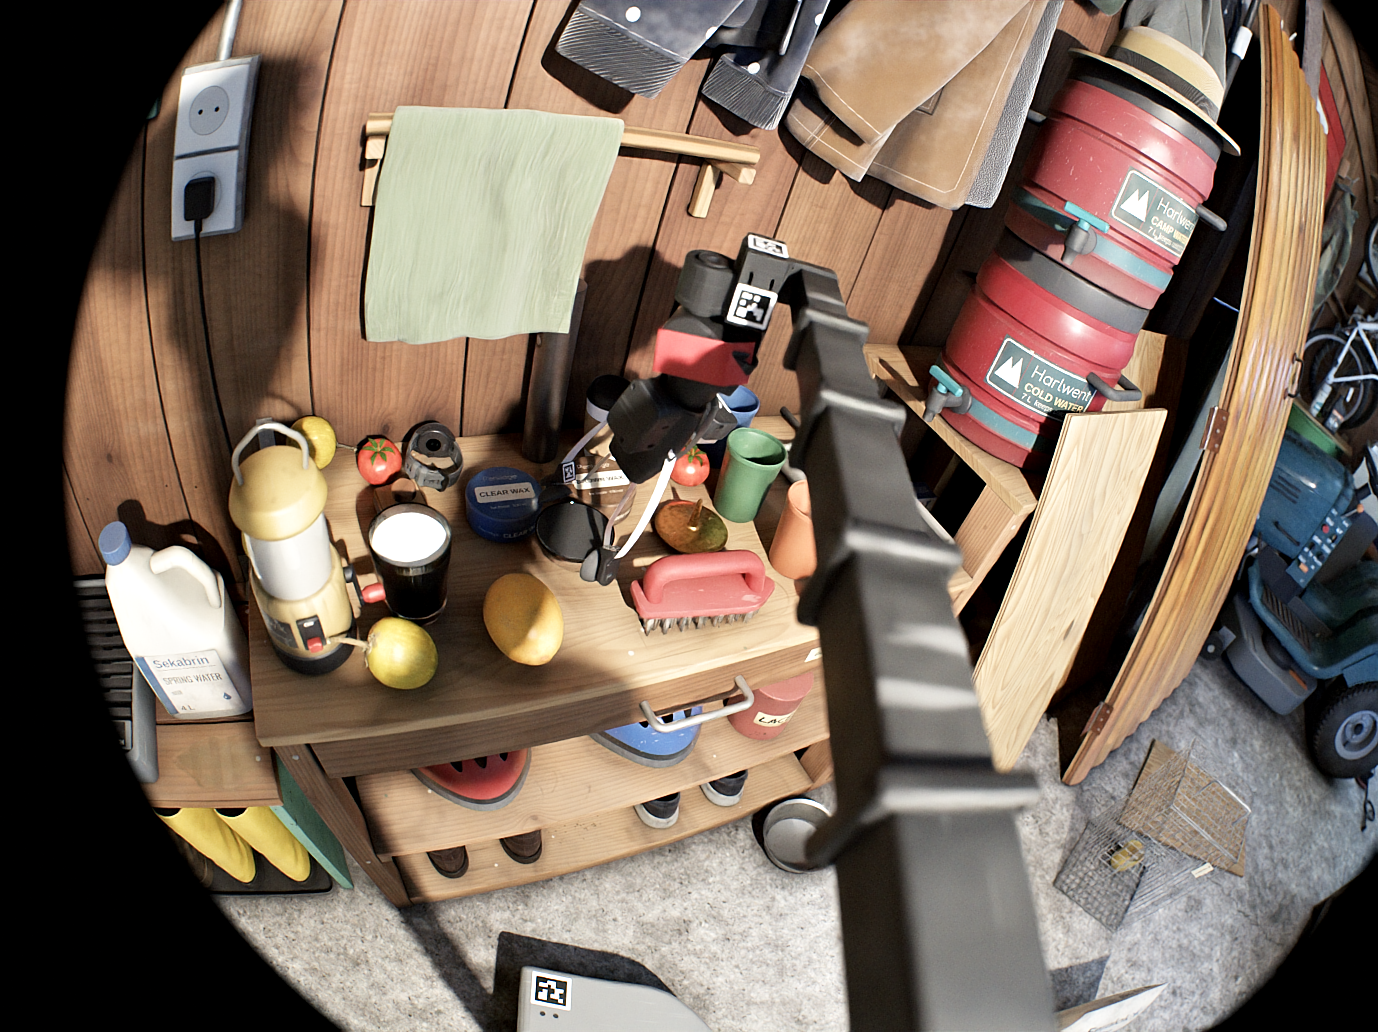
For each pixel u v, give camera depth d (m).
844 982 0.146
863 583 0.237
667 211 0.757
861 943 0.147
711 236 0.813
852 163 0.724
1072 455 0.840
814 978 0.937
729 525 0.842
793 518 0.754
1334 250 2.091
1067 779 1.476
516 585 0.566
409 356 0.690
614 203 0.714
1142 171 0.658
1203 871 0.932
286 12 0.350
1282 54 0.849
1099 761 1.537
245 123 0.383
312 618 0.428
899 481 0.303
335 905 0.713
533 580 0.583
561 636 0.577
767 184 0.801
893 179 0.751
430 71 0.495
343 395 0.665
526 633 0.544
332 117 0.462
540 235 0.603
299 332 0.582
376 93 0.476
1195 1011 0.868
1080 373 0.816
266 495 0.369
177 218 0.378
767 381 1.034
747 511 0.840
